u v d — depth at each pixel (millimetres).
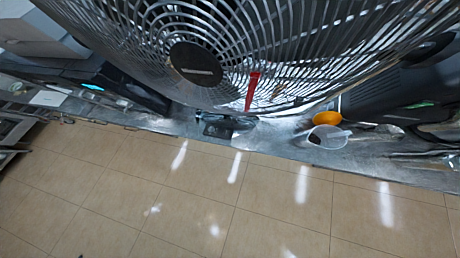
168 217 1095
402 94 231
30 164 1491
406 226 887
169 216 1097
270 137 423
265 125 442
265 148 411
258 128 441
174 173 1236
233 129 405
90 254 1061
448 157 261
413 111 254
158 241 1037
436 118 262
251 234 978
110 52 172
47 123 1716
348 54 104
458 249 815
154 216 1112
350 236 903
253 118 436
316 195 1022
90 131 1569
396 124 322
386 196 964
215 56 128
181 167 1250
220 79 165
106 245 1072
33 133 1677
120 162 1354
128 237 1075
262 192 1079
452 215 879
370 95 290
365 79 169
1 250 1162
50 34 214
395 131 309
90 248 1078
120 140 1462
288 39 97
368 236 892
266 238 958
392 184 988
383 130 329
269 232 969
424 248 836
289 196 1043
